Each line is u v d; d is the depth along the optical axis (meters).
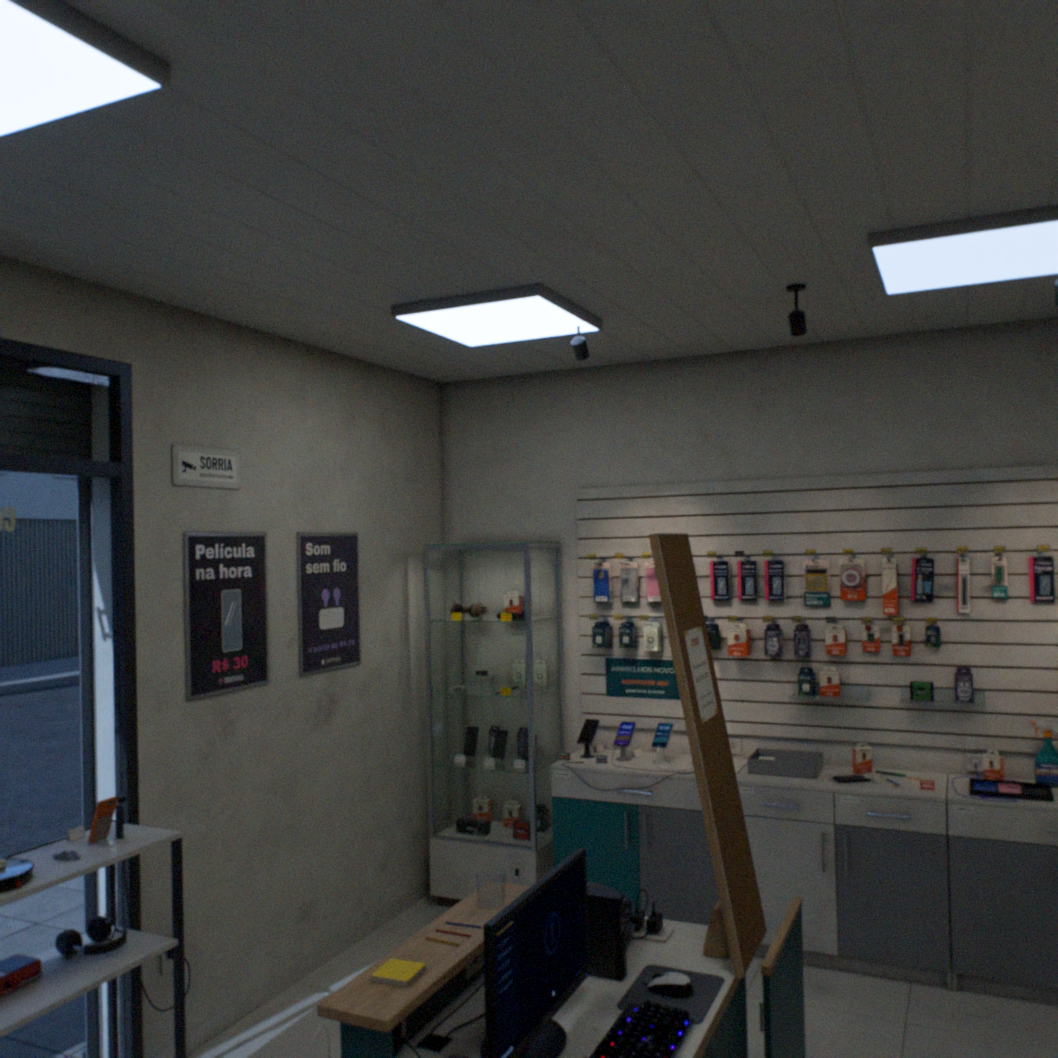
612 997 1.979
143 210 2.513
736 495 4.545
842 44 1.749
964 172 2.383
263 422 3.914
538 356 4.579
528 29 1.674
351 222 2.640
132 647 3.270
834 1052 3.361
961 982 3.803
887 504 4.258
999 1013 3.607
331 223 2.645
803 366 4.433
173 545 3.451
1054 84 1.927
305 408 4.166
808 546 4.403
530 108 1.979
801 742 4.430
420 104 1.949
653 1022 1.814
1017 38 1.744
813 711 4.391
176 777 3.434
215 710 3.620
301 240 2.784
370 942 4.393
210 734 3.593
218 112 1.964
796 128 2.103
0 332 2.852
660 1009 1.859
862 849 3.917
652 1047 1.723
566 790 4.476
